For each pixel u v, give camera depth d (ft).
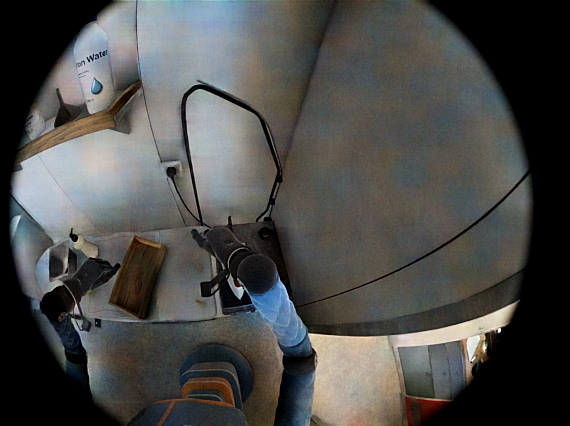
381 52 0.686
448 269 0.543
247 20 0.930
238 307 1.963
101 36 0.435
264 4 0.821
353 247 1.242
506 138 0.227
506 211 0.274
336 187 1.394
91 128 0.757
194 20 0.818
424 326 0.607
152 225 2.955
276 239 2.662
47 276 1.289
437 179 0.597
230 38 1.043
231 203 2.985
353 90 1.016
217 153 2.071
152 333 3.531
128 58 0.862
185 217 3.005
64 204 1.764
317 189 1.688
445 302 0.528
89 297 1.492
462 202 0.482
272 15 0.920
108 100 0.835
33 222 1.597
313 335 4.357
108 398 1.742
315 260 1.833
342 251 1.376
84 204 1.971
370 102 0.905
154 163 1.911
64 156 1.226
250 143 2.067
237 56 1.199
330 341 4.296
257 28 1.008
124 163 1.744
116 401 1.811
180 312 1.804
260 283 0.895
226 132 1.859
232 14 0.858
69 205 1.834
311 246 1.903
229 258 1.096
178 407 1.025
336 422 2.669
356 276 1.212
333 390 3.382
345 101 1.122
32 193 1.208
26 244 1.175
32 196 1.241
